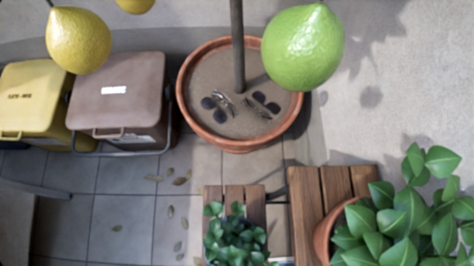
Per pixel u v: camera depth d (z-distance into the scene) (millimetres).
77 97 861
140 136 980
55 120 877
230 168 1208
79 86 882
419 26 370
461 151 297
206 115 877
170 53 1159
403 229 207
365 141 566
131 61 921
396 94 446
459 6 277
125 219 1106
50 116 840
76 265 1019
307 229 445
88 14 182
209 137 810
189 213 1126
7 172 1158
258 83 930
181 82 892
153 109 857
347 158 661
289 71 144
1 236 834
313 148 949
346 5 636
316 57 134
